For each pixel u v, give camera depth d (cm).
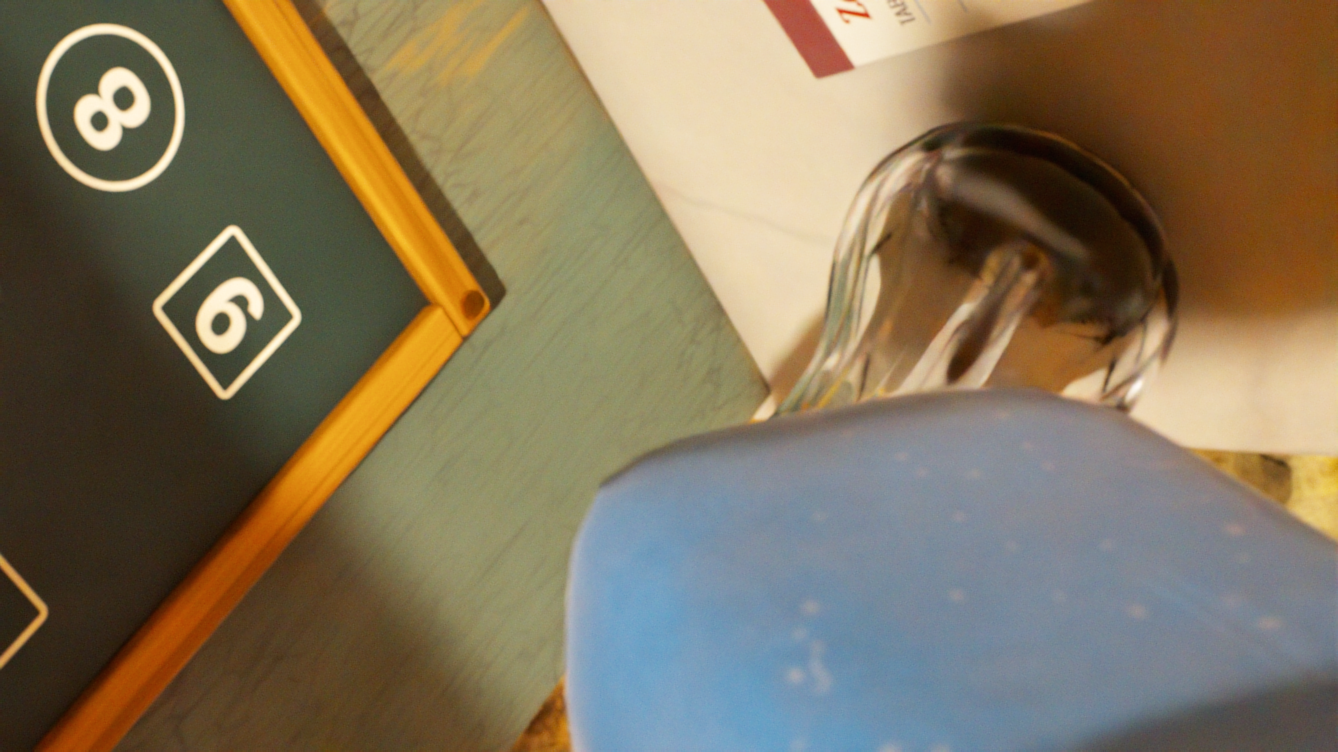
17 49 42.3
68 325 43.4
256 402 46.8
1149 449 5.6
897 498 5.3
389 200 48.6
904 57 48.4
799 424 5.8
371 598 50.7
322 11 49.1
